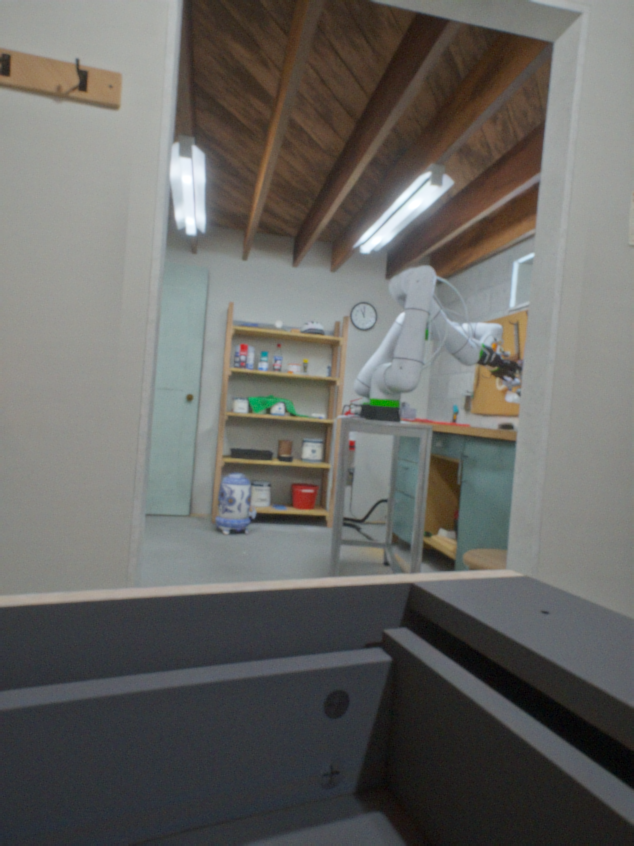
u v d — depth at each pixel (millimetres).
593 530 1533
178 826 267
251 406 4541
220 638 300
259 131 2996
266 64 2414
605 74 1499
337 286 4845
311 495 4552
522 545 1546
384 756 310
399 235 4488
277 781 286
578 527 1524
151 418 1376
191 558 3330
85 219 1259
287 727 286
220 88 2628
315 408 4839
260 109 2778
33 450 1252
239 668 285
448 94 2529
